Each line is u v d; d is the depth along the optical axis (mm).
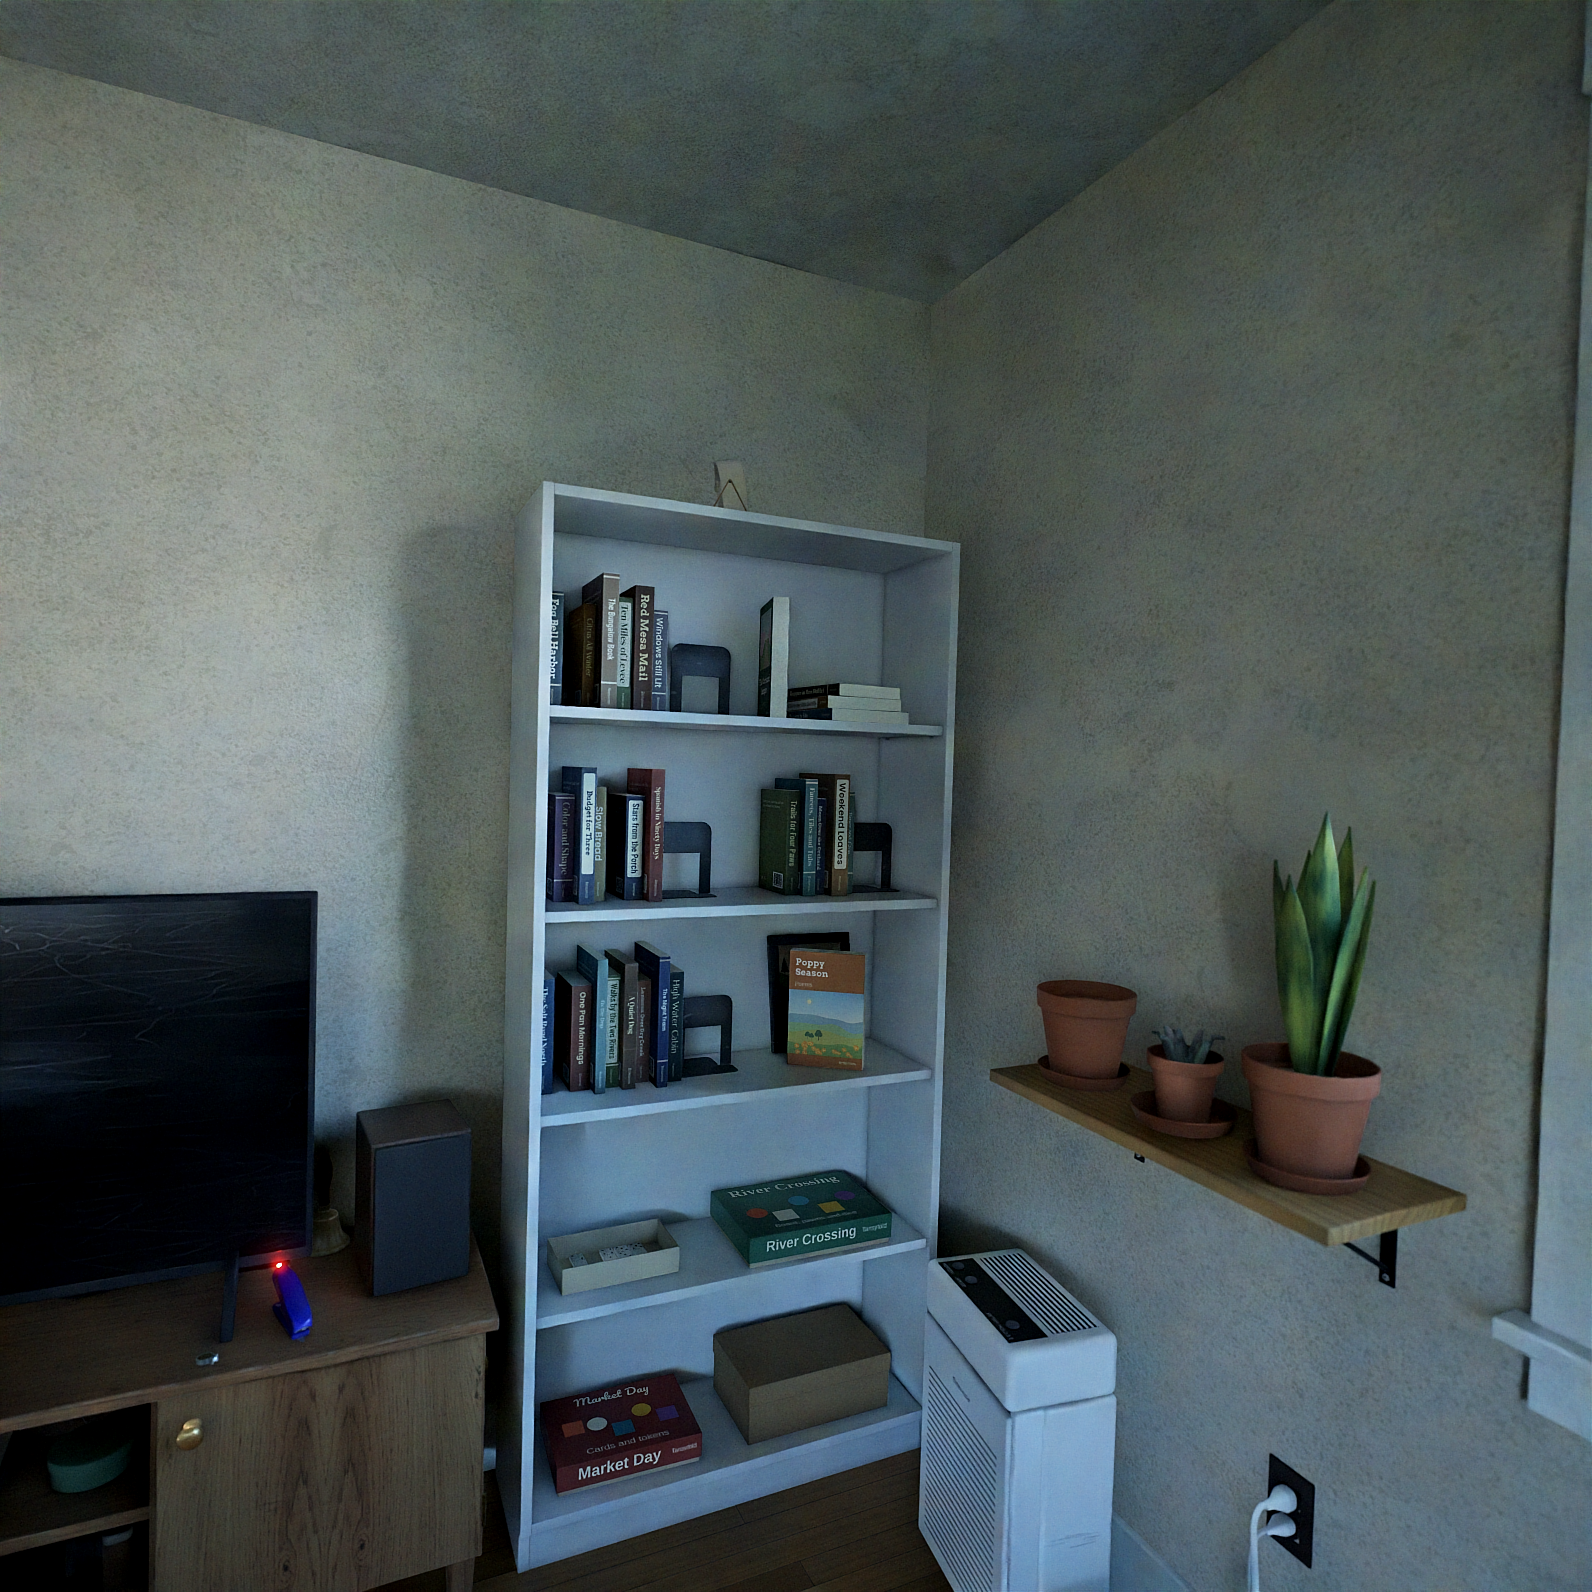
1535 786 1091
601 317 1909
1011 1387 1463
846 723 1850
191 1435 1297
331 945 1748
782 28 1406
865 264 2052
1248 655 1437
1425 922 1199
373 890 1774
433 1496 1462
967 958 2060
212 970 1456
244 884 1687
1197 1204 1507
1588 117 1054
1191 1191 1518
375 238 1736
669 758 1966
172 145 1604
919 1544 1736
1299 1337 1346
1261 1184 1161
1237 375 1462
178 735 1638
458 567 1815
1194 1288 1510
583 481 1906
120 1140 1415
